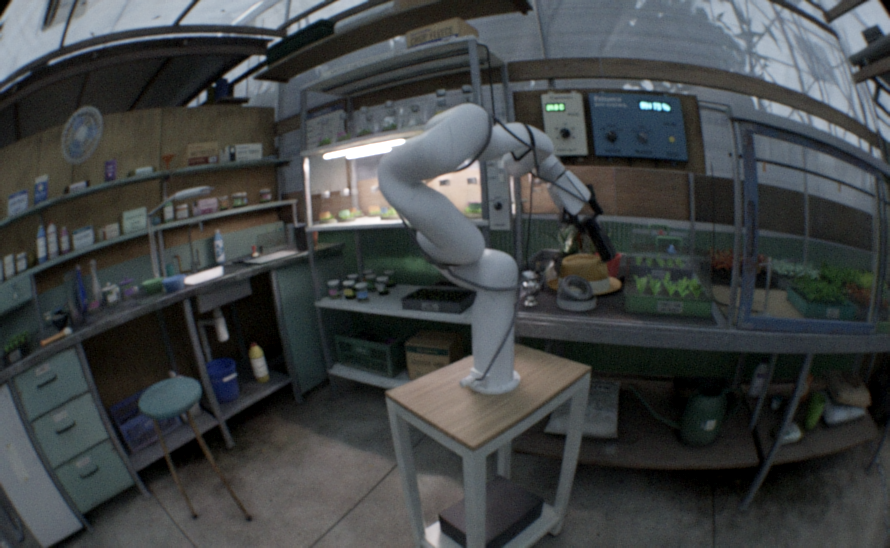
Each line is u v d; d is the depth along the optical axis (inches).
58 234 40.42
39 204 29.56
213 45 76.47
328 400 86.84
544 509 43.22
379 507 52.50
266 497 52.09
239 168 90.42
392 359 79.87
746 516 32.38
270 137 98.57
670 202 60.60
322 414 80.61
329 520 48.71
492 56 60.78
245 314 97.72
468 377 34.07
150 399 38.90
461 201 80.24
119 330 59.58
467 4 55.70
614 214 66.63
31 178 28.02
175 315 75.85
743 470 42.89
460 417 30.20
